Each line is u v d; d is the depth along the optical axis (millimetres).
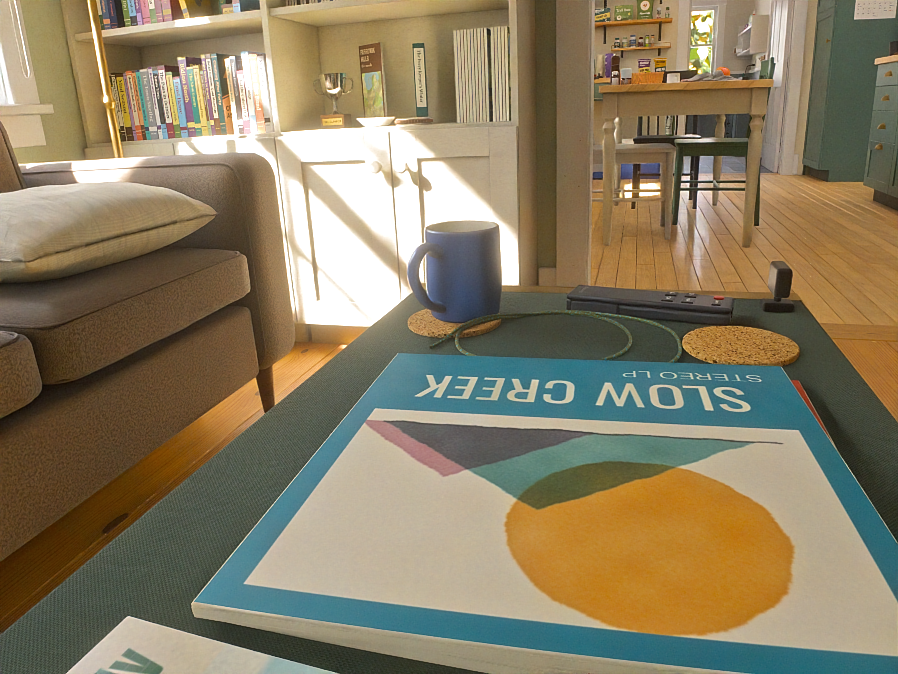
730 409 433
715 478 354
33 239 913
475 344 627
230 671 250
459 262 644
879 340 1790
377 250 1778
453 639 254
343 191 1757
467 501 346
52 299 915
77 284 983
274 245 1381
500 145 1598
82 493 932
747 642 244
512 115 1586
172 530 358
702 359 559
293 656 269
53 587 965
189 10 1803
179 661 256
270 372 1499
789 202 4304
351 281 1840
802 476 351
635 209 4258
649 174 4400
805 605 260
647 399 455
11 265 900
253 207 1304
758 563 286
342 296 1863
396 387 496
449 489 358
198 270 1141
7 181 1319
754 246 3033
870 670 227
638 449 389
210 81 1845
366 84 1893
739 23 8622
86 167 1370
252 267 1331
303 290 1882
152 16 1827
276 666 252
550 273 1977
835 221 3575
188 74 1854
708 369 500
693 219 3806
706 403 444
